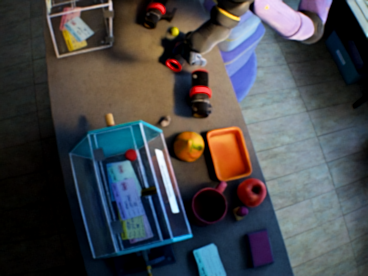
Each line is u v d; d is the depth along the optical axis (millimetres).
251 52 1807
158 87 987
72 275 1585
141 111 956
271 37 2247
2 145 1721
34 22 1990
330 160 2033
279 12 736
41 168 1727
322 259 1828
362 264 1855
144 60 1007
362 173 2048
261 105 2064
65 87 940
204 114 931
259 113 2045
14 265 1537
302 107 2113
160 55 1021
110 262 817
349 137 2112
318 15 857
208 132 970
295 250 1821
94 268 804
